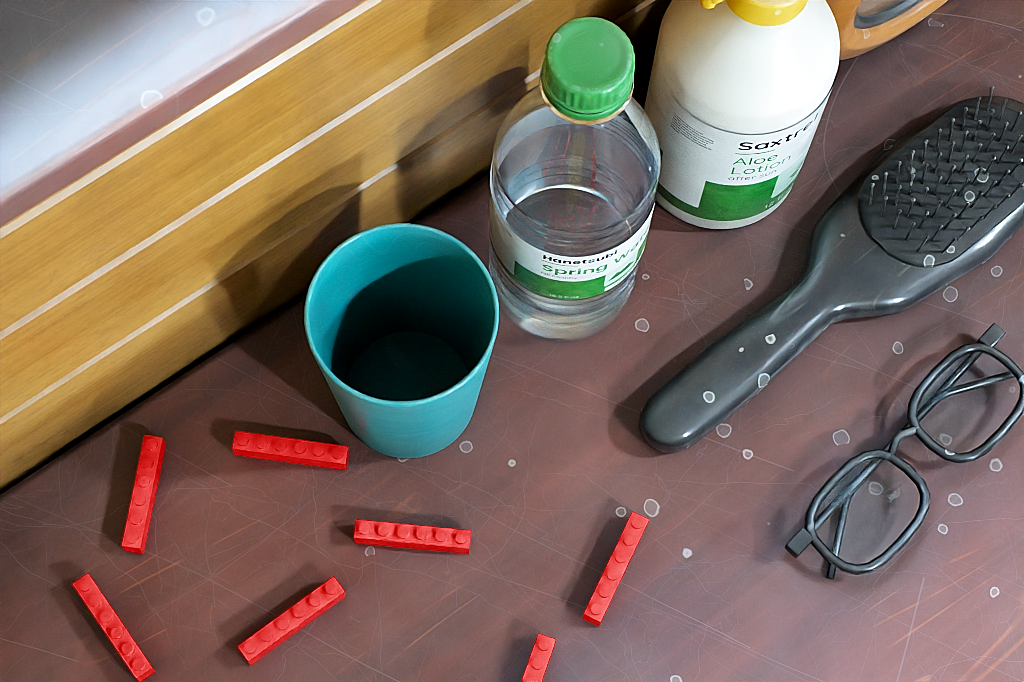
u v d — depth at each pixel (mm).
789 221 871
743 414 841
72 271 702
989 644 810
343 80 714
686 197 841
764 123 766
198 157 691
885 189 855
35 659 799
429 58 745
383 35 704
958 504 830
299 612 796
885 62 898
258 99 684
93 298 732
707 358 831
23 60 496
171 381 853
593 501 827
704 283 860
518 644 806
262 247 793
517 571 816
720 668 804
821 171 879
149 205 698
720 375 827
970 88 895
